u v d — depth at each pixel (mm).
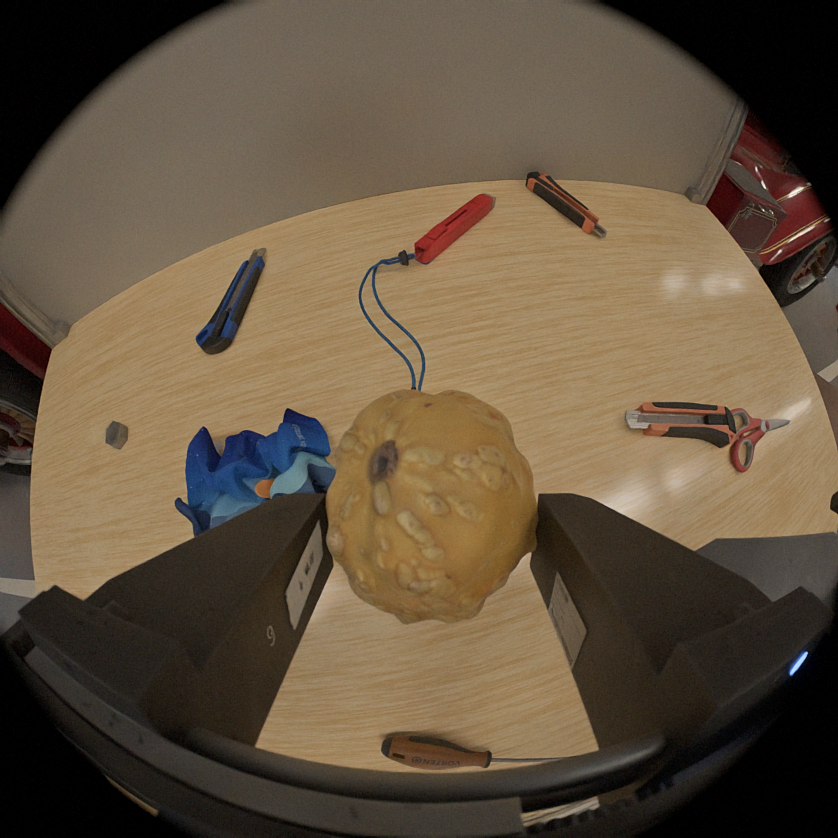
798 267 921
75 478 334
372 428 91
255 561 66
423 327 377
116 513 318
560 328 373
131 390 372
